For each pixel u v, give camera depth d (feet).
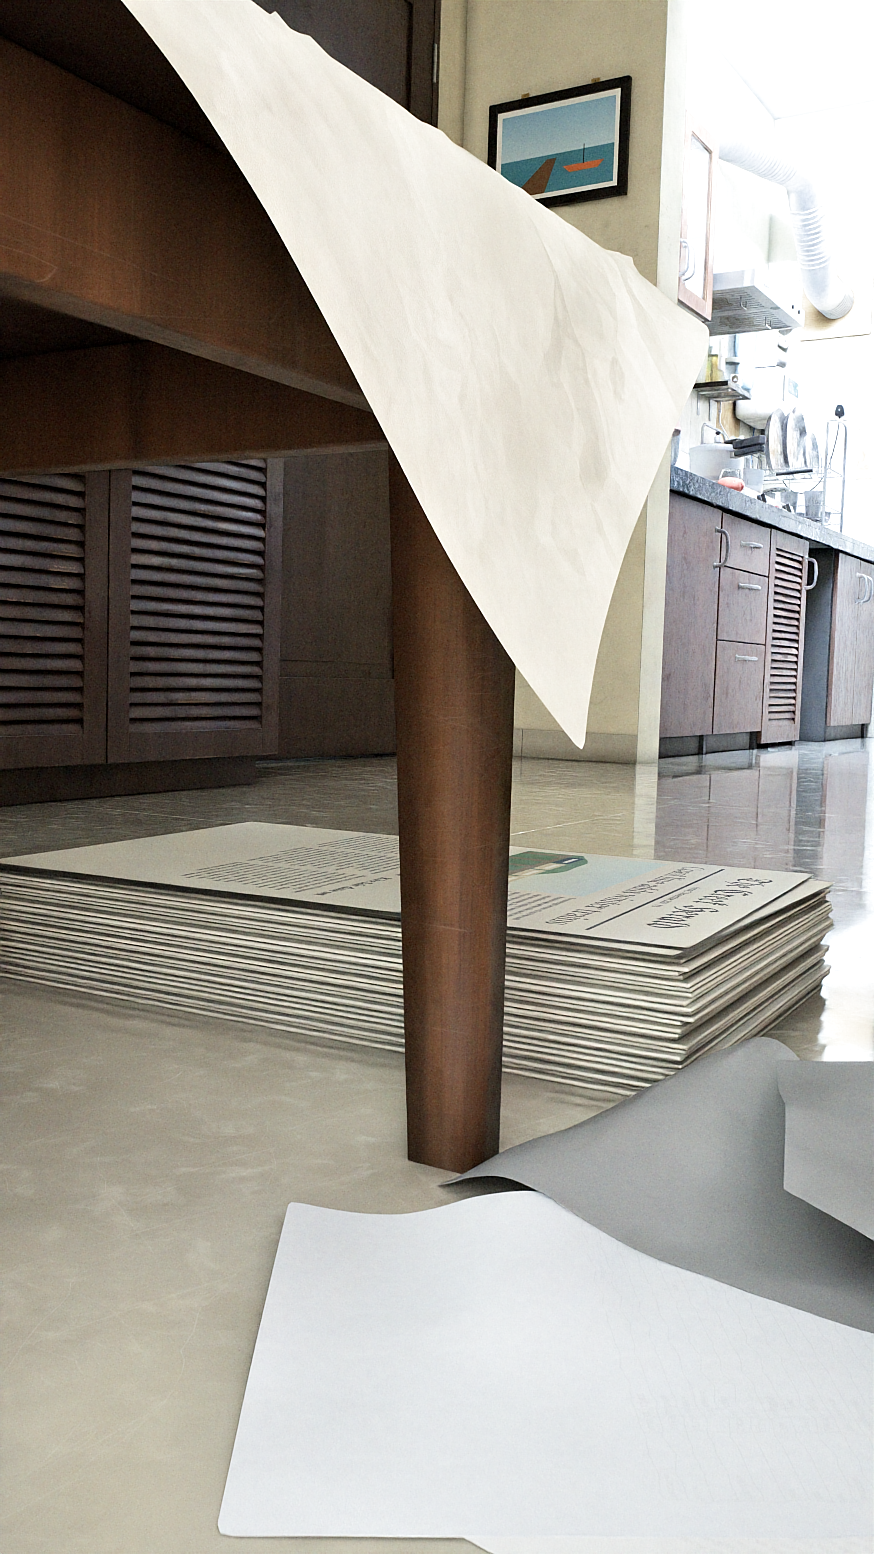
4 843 5.465
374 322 1.288
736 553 13.901
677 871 3.318
